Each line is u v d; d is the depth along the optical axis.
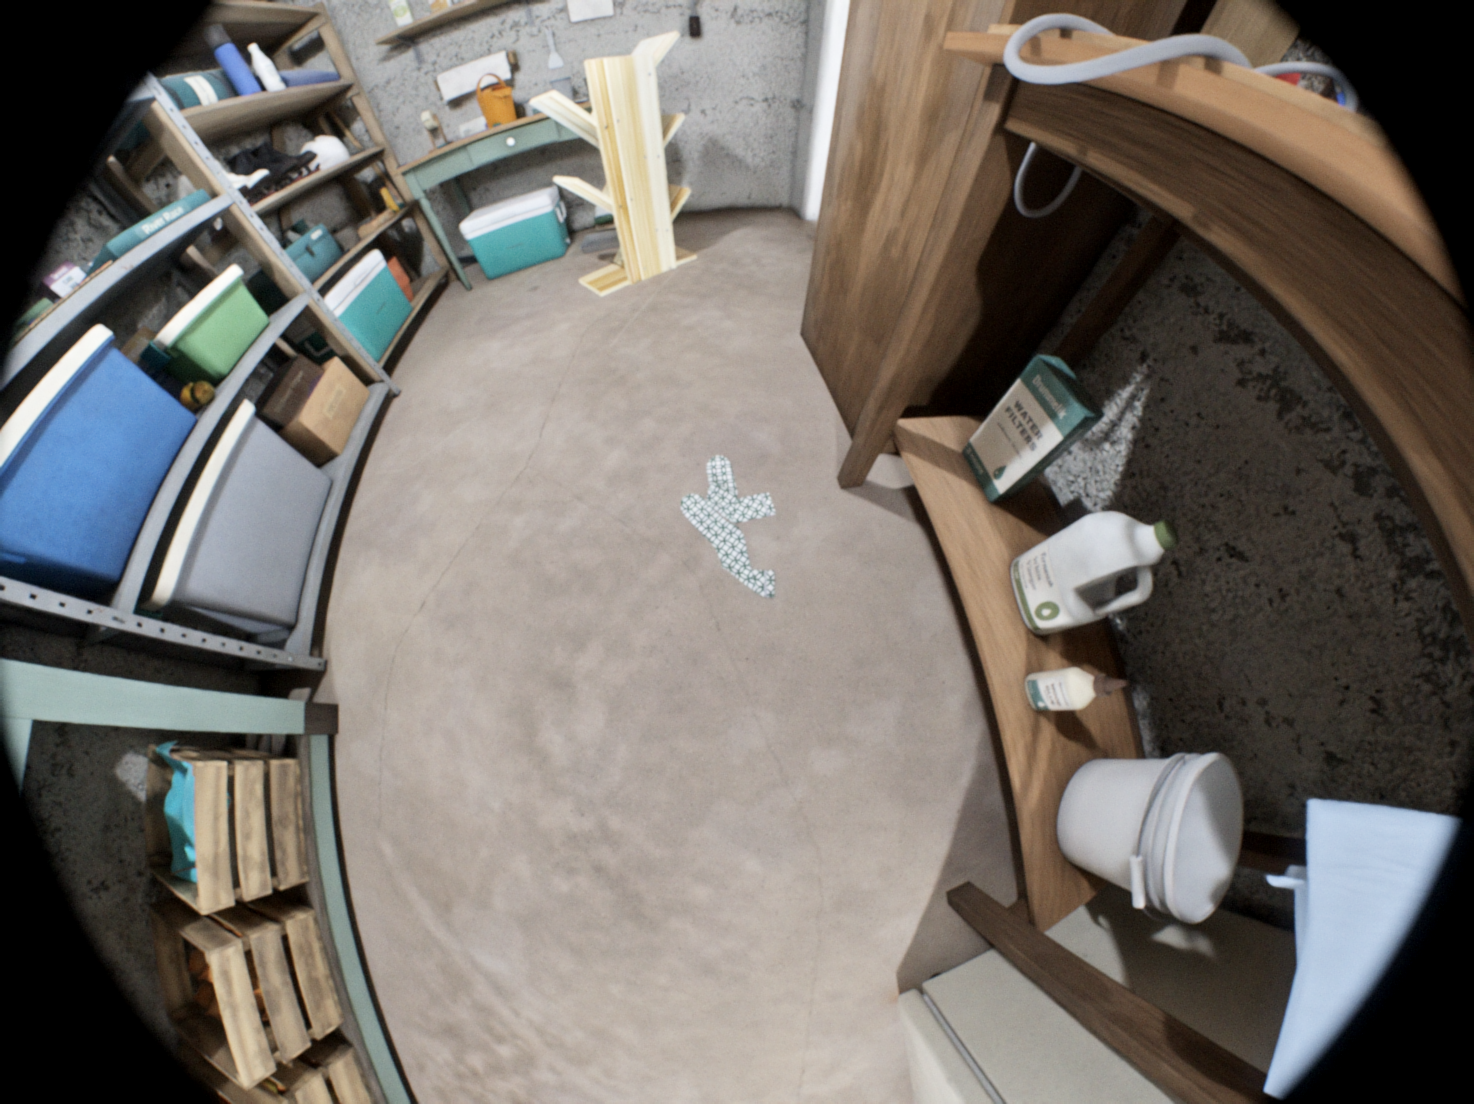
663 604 0.768
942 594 0.787
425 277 1.362
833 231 0.701
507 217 1.147
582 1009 0.386
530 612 0.749
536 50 0.632
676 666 0.717
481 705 0.659
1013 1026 0.222
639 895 0.524
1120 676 0.506
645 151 0.831
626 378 1.043
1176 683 0.413
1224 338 0.237
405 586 0.757
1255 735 0.232
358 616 0.713
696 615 0.760
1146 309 0.356
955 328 0.602
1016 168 0.209
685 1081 0.312
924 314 0.420
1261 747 0.216
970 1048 0.216
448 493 0.874
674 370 1.056
